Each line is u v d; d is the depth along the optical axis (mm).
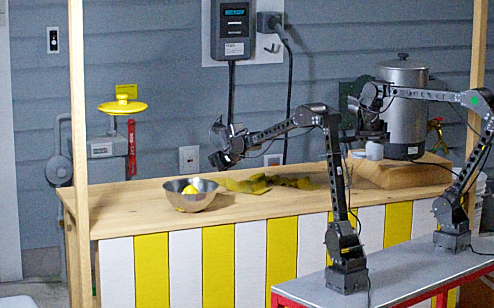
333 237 2774
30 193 4603
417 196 3514
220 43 4702
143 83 4695
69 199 3410
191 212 3262
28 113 4501
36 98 4494
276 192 3524
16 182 4555
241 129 3254
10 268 4631
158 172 4841
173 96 4781
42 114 4529
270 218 3290
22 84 4455
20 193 4583
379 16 5138
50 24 4438
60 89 4533
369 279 2833
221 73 4851
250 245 3284
